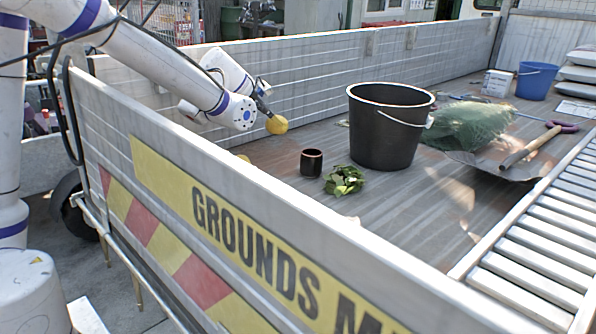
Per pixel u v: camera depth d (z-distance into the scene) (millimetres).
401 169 1398
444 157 1523
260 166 1388
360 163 1417
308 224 414
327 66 1753
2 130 753
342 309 414
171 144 613
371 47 1891
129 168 811
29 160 2181
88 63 1054
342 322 420
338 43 1751
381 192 1255
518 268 809
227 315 644
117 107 748
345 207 1165
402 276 337
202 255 648
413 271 334
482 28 2797
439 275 331
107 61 1087
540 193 1092
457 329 311
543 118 2018
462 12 4029
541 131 1838
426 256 973
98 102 826
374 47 1892
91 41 739
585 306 704
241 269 567
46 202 2903
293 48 1568
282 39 1508
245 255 539
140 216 839
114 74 1114
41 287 700
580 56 2316
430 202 1211
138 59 810
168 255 777
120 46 769
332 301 423
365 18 6108
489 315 293
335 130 1741
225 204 540
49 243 2480
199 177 582
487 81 2368
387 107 1247
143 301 2081
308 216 410
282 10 6694
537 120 1984
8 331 676
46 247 2444
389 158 1355
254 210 494
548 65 2356
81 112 961
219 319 675
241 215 515
